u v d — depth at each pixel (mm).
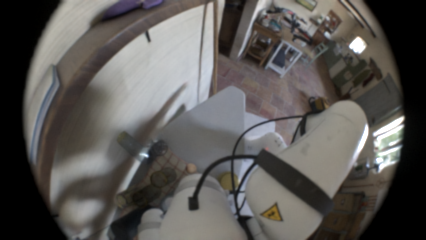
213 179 181
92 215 176
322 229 724
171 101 579
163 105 522
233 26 1469
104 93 195
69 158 115
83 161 167
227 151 451
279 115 1580
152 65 315
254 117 668
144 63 279
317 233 729
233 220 74
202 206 80
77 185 133
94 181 217
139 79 296
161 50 310
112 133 274
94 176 217
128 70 237
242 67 1836
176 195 112
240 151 456
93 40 60
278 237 54
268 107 1602
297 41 1346
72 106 51
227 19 1400
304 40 1120
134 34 84
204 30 451
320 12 1058
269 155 85
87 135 176
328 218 789
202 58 627
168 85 472
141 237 99
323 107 1445
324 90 2096
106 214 287
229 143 464
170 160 408
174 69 445
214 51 526
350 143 53
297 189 53
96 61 61
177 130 457
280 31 1264
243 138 479
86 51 54
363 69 1161
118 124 289
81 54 52
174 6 100
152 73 337
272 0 1545
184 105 790
